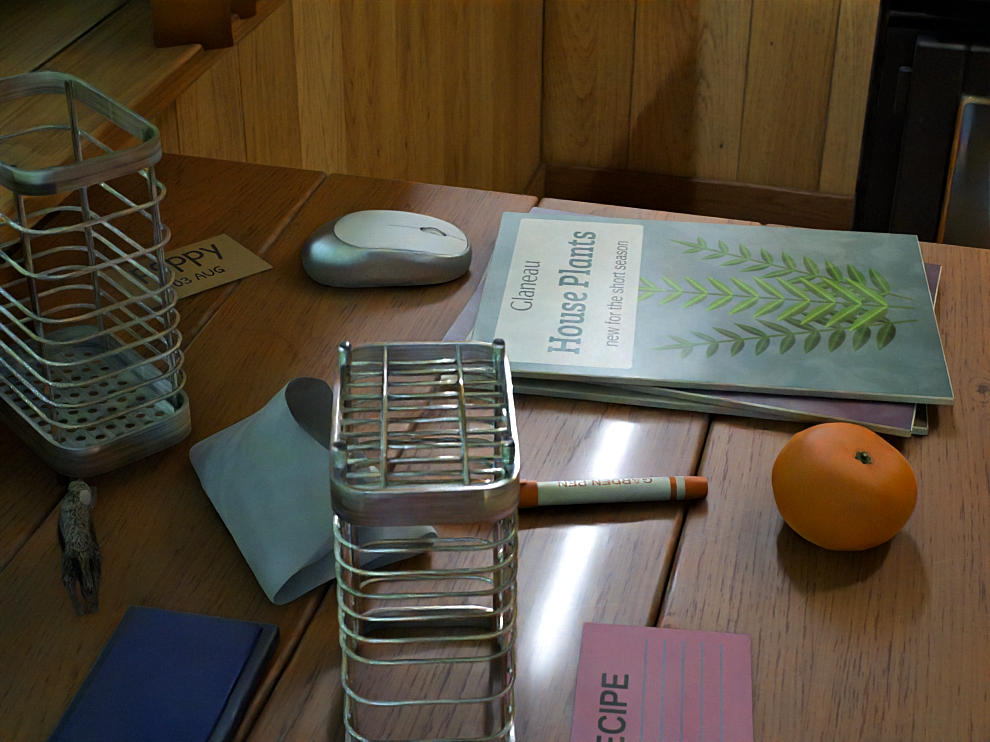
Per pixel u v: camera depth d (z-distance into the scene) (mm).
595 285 1006
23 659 734
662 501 842
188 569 790
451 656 739
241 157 1505
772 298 994
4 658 735
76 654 738
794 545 811
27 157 997
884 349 944
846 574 793
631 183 2783
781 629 758
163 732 680
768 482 857
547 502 830
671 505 839
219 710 692
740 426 902
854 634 755
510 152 2582
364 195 1145
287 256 1066
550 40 2701
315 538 761
